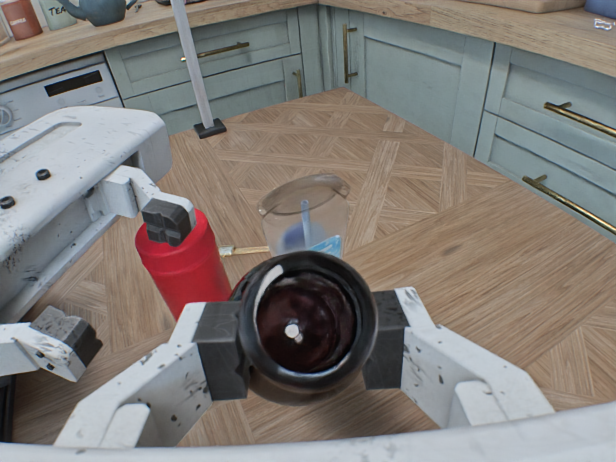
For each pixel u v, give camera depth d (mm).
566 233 456
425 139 676
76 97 933
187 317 83
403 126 723
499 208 507
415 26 793
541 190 619
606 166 539
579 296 380
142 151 189
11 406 329
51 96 900
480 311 381
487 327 365
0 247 121
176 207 156
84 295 448
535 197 518
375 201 543
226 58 1049
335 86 1213
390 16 796
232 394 81
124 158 176
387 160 629
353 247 473
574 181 606
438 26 688
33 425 320
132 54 923
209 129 766
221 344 75
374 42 956
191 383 74
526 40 541
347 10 990
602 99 512
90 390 347
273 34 1081
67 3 872
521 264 424
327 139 707
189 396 74
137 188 168
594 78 504
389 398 321
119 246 516
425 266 437
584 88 530
